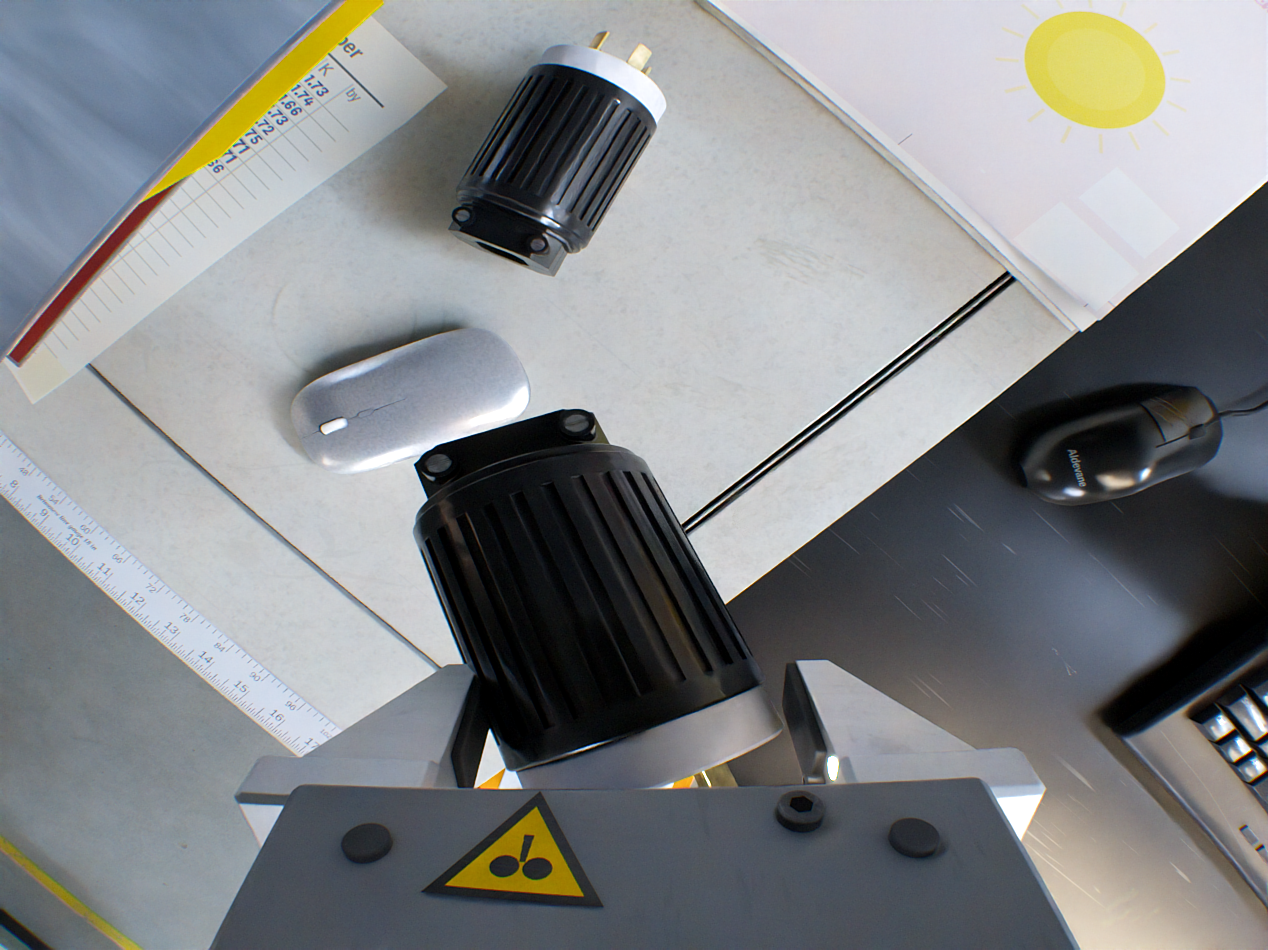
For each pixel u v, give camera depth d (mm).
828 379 339
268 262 340
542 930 75
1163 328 389
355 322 342
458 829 89
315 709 362
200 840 1462
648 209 333
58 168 317
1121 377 392
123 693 1430
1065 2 308
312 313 342
